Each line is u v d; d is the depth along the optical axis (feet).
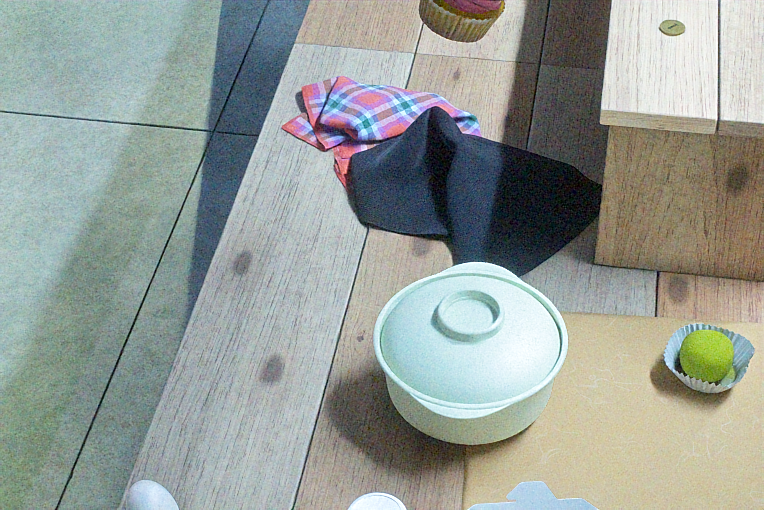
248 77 9.845
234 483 3.903
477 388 3.774
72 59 10.032
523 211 4.680
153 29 10.289
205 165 9.155
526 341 3.857
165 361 7.913
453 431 3.865
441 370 3.799
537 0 5.619
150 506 3.679
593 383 4.144
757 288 4.426
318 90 5.138
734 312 4.352
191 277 8.400
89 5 10.529
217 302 4.415
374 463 3.947
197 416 4.080
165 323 8.127
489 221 4.614
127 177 9.079
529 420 3.918
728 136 4.104
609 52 4.272
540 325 3.917
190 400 4.124
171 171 9.116
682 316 4.342
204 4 10.517
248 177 4.853
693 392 4.116
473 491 3.870
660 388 4.129
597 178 4.824
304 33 5.475
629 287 4.439
